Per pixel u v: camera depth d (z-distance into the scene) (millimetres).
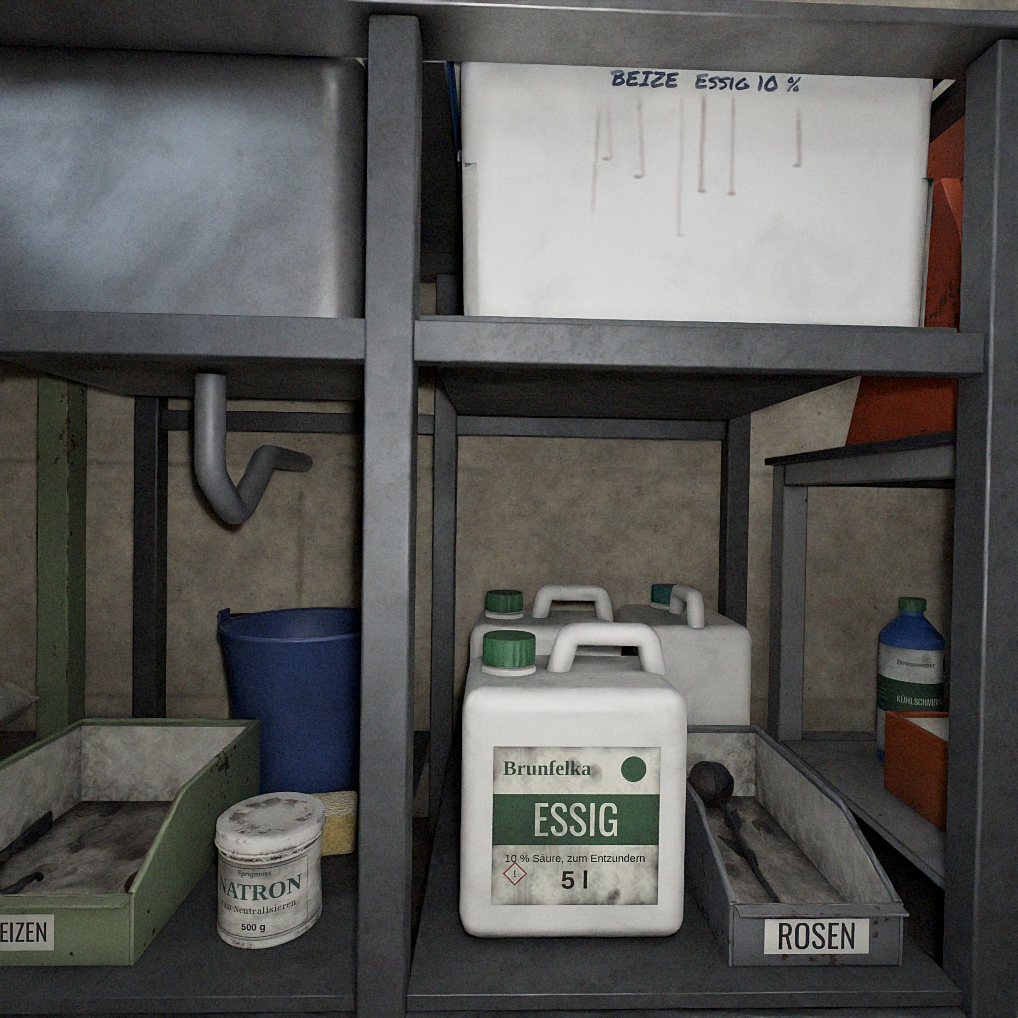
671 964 514
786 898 596
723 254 532
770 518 1081
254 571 1055
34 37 487
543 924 530
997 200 472
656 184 528
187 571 1052
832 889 610
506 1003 480
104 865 631
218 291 507
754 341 473
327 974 497
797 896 599
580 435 1006
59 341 458
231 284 507
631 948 532
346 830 661
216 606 1054
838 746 983
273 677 761
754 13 455
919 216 539
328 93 508
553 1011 484
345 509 1058
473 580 1067
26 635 1046
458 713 1069
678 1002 484
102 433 1045
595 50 492
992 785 479
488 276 527
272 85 506
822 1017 483
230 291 507
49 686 950
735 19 458
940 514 1089
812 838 657
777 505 1022
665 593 943
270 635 926
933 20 459
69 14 463
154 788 765
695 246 531
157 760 765
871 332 476
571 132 524
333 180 510
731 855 667
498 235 525
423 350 466
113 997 472
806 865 651
